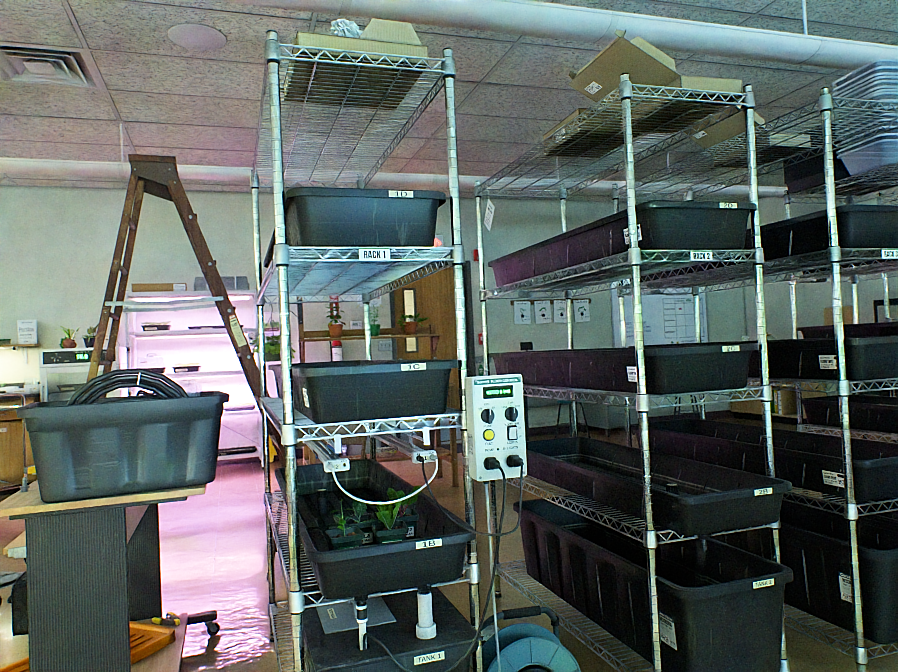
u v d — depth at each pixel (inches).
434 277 318.47
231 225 286.40
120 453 72.38
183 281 279.61
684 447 113.51
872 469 82.23
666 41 126.54
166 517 191.40
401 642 60.62
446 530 67.54
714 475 86.22
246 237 288.12
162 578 137.32
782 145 102.54
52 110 187.52
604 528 111.91
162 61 160.23
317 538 75.80
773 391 336.55
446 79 66.33
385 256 63.43
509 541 151.16
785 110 217.36
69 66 165.24
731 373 77.96
